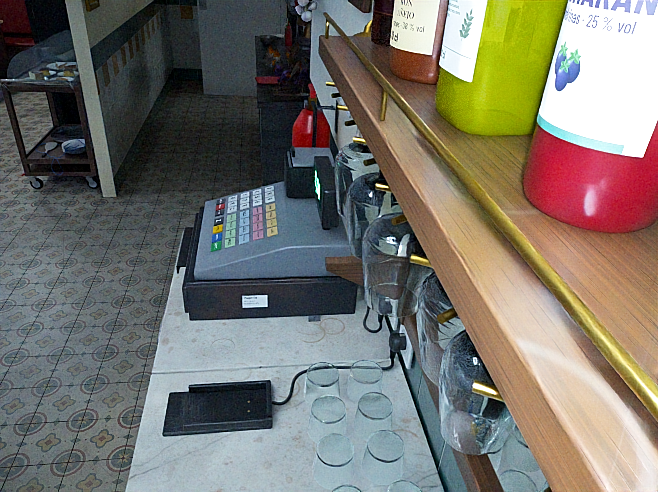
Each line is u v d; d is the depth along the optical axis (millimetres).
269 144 3188
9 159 4322
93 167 3818
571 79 254
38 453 1988
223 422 968
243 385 1054
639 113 239
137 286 2928
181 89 6424
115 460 1982
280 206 1380
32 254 3142
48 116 5291
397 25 529
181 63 6705
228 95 6315
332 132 2169
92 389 2272
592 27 239
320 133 1969
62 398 2221
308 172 1380
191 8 6387
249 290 1227
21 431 2068
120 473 1936
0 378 2296
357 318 1298
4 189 3852
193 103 5954
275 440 975
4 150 4478
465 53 381
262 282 1228
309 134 1962
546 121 275
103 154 3675
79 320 2654
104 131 3592
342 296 1274
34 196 3785
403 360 1162
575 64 251
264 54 4175
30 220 3487
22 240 3269
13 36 6242
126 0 4301
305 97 3169
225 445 960
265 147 3195
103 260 3130
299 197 1416
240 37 5949
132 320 2678
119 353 2470
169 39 6451
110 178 3774
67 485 1884
